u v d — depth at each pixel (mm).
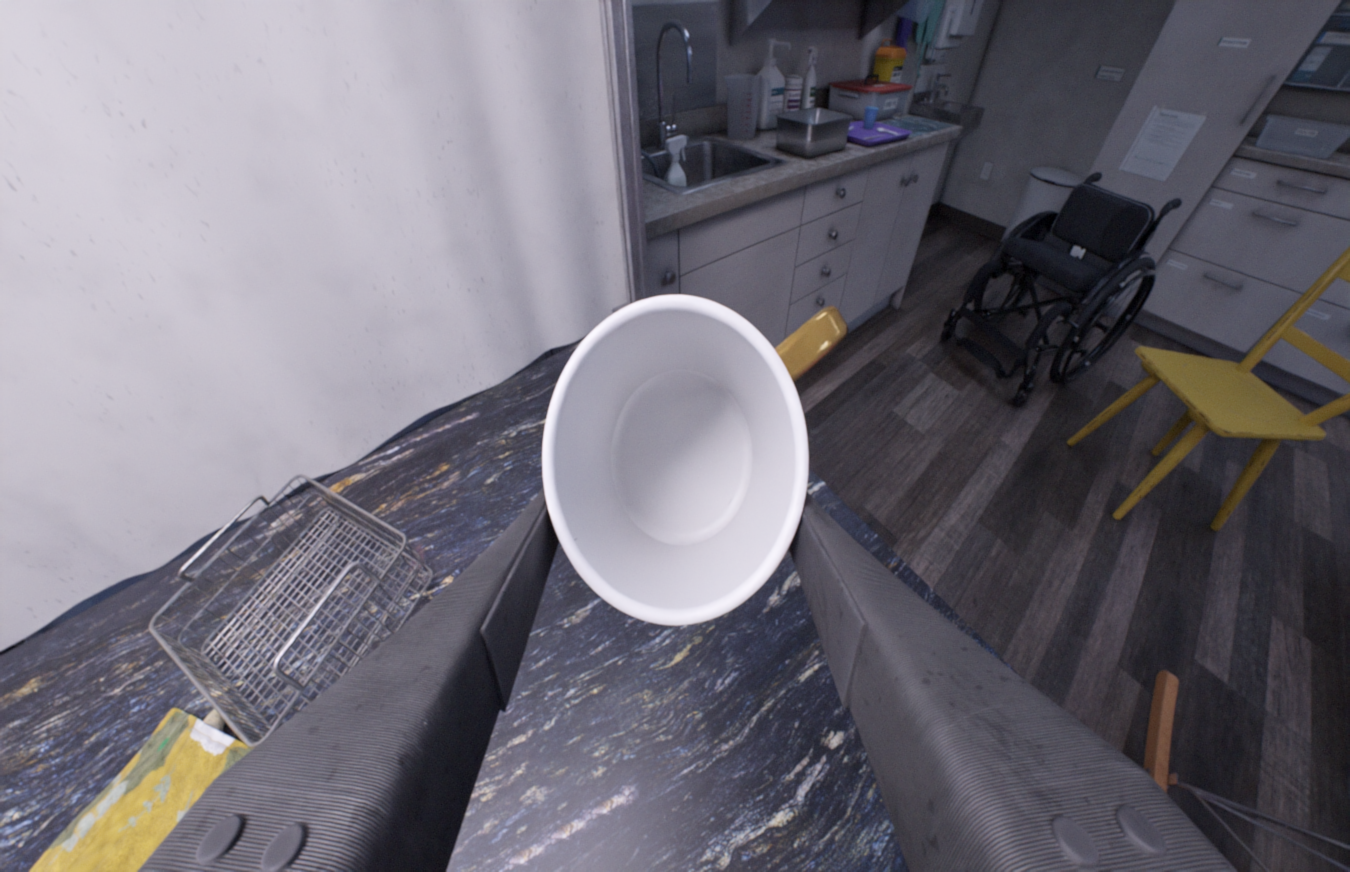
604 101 635
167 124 349
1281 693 958
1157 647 1073
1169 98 1726
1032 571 1271
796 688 406
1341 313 1532
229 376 486
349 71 424
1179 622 1112
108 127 322
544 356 1009
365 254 533
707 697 406
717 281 1278
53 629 454
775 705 397
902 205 1800
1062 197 2398
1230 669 1012
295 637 344
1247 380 1182
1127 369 1943
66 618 568
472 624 72
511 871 316
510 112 560
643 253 776
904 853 56
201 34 342
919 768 53
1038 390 1864
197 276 414
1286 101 1667
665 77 1391
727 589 113
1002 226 2996
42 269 335
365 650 439
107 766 356
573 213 701
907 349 2118
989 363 1830
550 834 333
